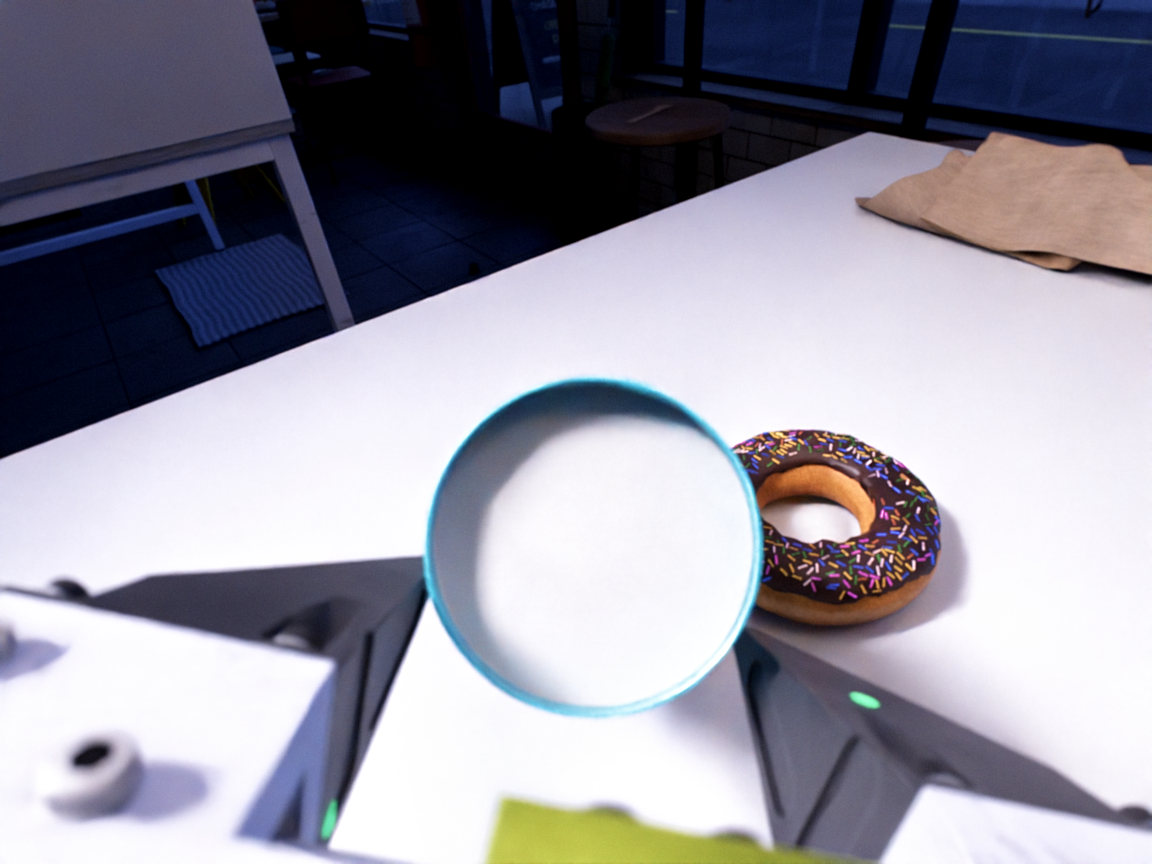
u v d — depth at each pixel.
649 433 0.117
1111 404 0.348
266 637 0.074
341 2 2.936
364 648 0.081
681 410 0.114
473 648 0.114
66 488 0.359
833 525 0.297
